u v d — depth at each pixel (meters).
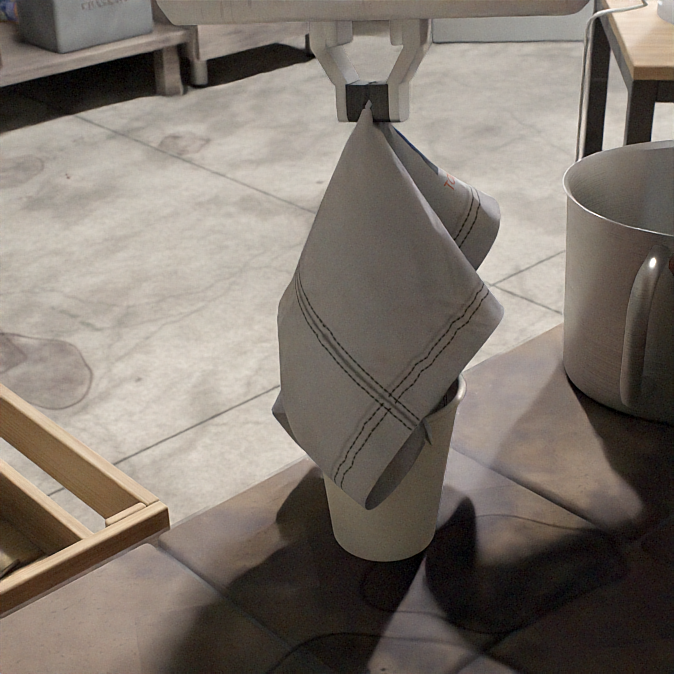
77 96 3.413
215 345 2.115
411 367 0.560
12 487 0.979
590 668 0.551
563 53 3.712
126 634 0.577
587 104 1.718
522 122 3.142
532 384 0.775
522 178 2.791
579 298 0.731
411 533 0.609
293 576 0.612
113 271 2.389
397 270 0.558
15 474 0.983
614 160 0.782
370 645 0.567
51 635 0.578
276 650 0.566
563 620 0.579
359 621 0.582
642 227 0.811
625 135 1.318
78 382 2.011
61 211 2.667
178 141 3.060
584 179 0.768
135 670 0.556
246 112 3.256
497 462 0.697
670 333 0.692
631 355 0.654
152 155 2.972
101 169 2.893
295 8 0.544
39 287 2.331
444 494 0.671
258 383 1.998
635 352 0.653
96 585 0.609
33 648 0.570
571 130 3.081
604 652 0.560
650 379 0.710
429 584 0.604
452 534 0.639
